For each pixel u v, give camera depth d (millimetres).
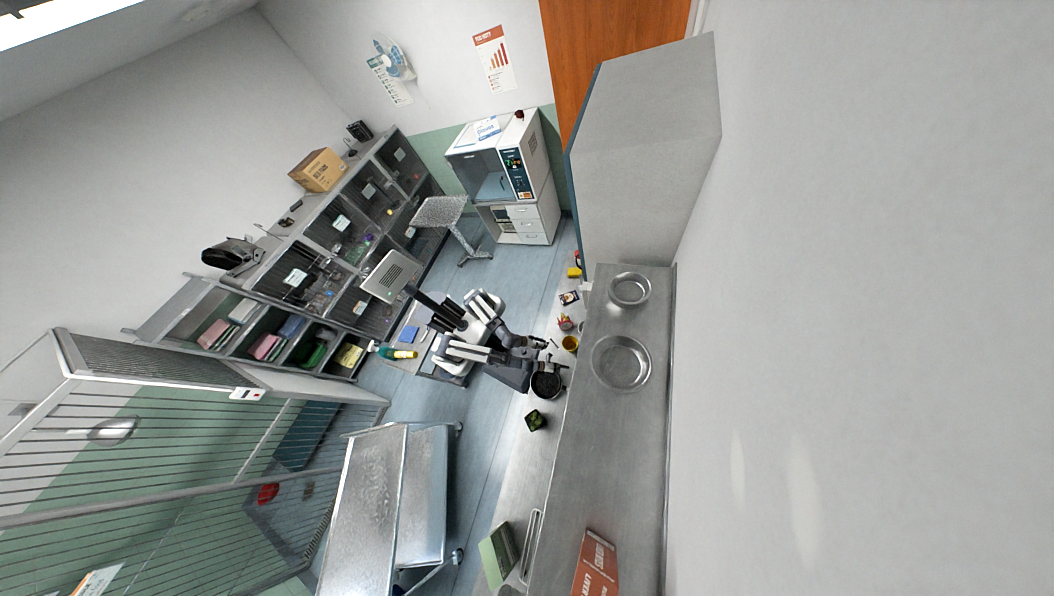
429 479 1962
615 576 406
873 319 142
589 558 425
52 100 1501
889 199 142
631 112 617
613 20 1530
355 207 2554
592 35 1616
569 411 669
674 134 523
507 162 2189
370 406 2771
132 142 1751
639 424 605
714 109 524
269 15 2227
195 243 2059
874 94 161
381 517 1471
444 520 1776
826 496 156
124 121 1715
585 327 778
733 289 333
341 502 1592
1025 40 98
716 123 500
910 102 138
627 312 759
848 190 171
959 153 113
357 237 3011
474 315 1501
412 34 2032
